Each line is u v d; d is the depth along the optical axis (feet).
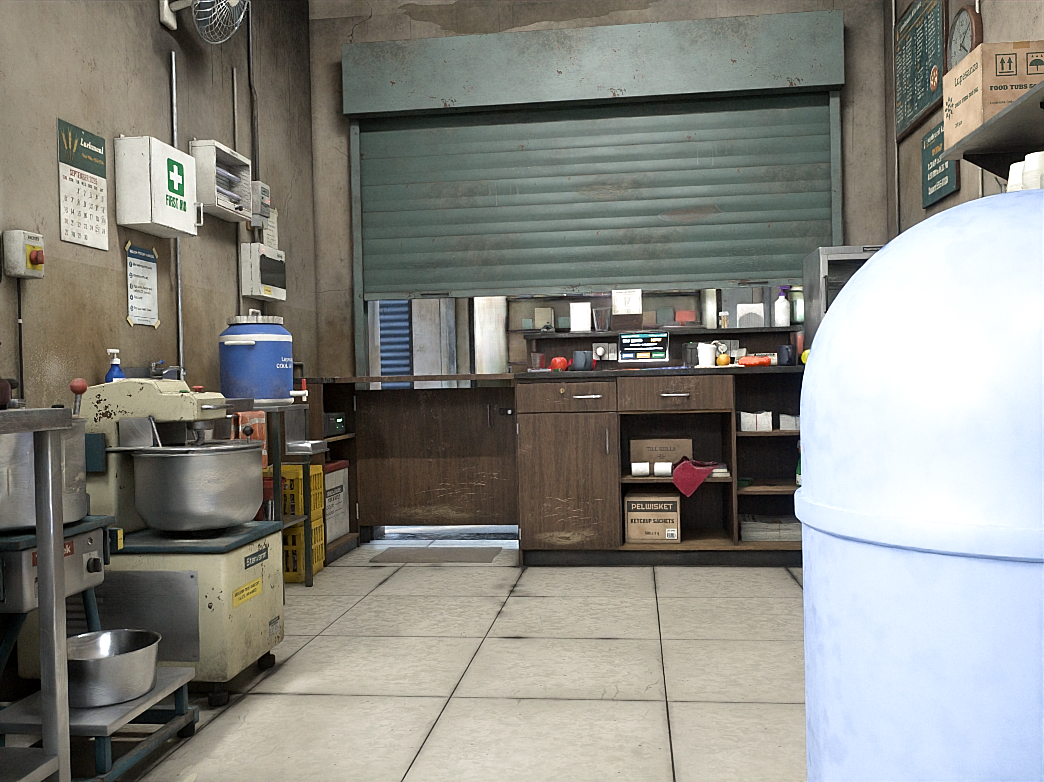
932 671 2.658
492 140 16.608
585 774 6.751
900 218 15.130
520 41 16.006
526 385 14.203
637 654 9.652
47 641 5.758
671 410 14.007
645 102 16.291
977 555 2.548
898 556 2.732
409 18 16.870
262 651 9.056
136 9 11.092
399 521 16.195
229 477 8.609
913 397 2.686
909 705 2.716
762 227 15.928
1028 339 2.518
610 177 16.292
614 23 16.423
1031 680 2.499
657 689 8.553
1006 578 2.524
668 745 7.247
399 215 16.728
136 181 10.512
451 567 14.407
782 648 9.743
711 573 13.523
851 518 2.855
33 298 9.069
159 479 8.458
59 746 5.766
